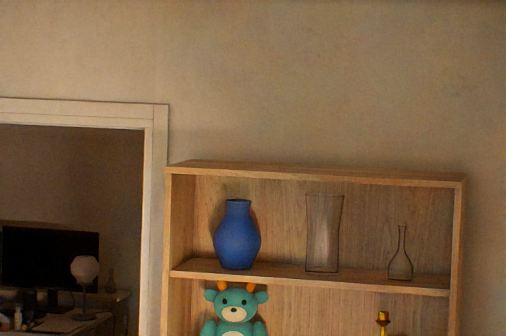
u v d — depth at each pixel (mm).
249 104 3854
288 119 3834
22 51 3988
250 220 3678
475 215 3742
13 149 8397
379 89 3773
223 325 3714
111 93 3939
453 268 3458
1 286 8285
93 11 3932
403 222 3745
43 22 3967
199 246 3875
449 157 3745
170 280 3644
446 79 3731
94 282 7793
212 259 3857
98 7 3928
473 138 3728
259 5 3827
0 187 8434
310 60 3808
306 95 3818
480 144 3725
